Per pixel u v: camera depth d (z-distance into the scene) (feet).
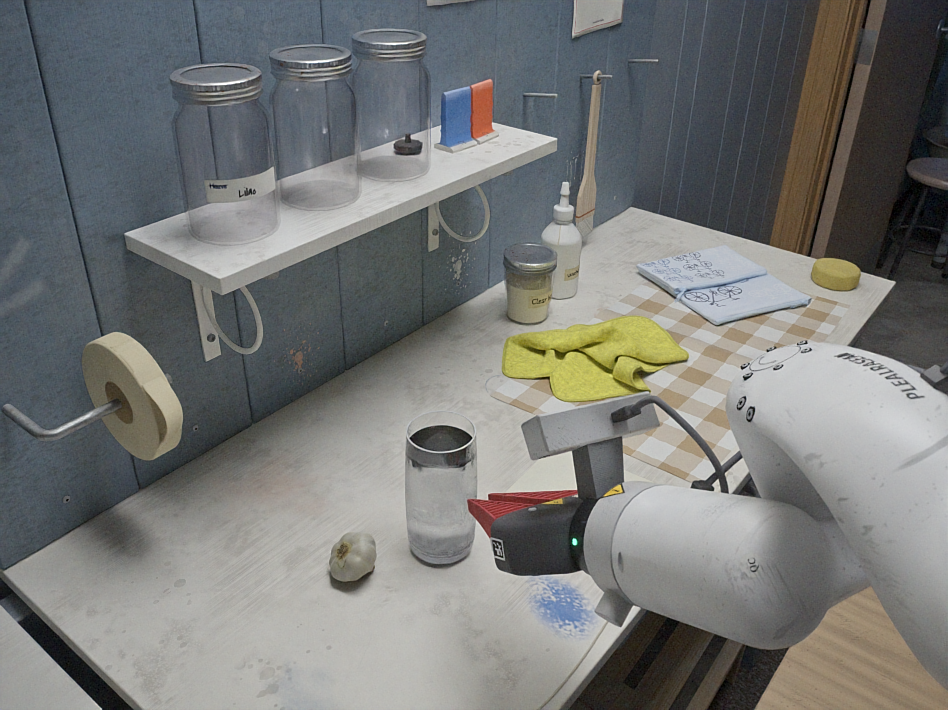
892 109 8.541
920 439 1.145
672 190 5.743
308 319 3.231
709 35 5.381
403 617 2.419
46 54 2.117
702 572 1.368
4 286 2.236
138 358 2.291
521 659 2.301
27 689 2.176
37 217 2.245
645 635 5.143
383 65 3.086
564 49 3.999
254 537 2.683
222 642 2.327
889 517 1.115
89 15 2.169
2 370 2.312
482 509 2.115
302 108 2.852
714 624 1.380
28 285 2.290
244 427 3.152
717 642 5.099
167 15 2.344
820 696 2.156
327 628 2.379
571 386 3.431
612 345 3.562
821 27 6.966
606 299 4.128
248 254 2.359
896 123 8.926
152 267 2.592
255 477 2.935
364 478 2.943
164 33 2.356
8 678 2.203
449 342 3.748
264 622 2.391
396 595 2.489
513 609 2.452
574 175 4.484
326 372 3.421
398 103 3.219
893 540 1.104
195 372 2.872
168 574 2.538
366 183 2.857
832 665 2.240
